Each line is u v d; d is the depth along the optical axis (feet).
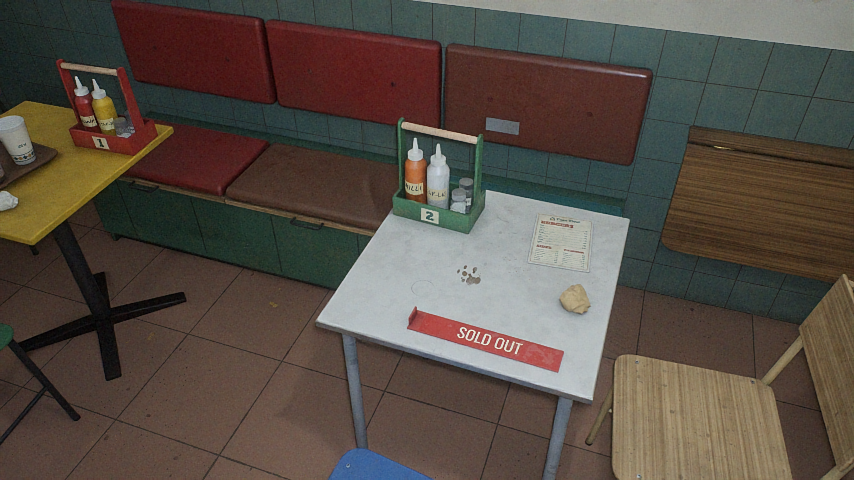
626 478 4.770
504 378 4.364
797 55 6.077
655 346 7.672
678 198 7.060
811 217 6.673
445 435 6.763
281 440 6.737
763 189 6.664
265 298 8.367
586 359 4.421
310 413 6.992
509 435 6.755
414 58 7.271
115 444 6.714
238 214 7.920
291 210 7.458
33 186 6.107
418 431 6.804
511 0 6.678
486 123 7.466
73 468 6.512
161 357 7.620
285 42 7.730
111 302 8.339
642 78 6.532
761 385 5.409
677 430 5.081
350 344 4.988
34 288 8.557
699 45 6.321
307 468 6.485
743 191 6.752
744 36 6.133
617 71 6.587
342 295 4.928
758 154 6.633
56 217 5.728
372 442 6.707
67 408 6.766
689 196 7.000
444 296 4.908
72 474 6.460
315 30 7.505
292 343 7.767
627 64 6.675
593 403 7.054
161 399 7.154
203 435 6.793
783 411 6.949
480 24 6.951
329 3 7.412
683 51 6.406
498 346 4.500
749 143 6.541
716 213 7.015
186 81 8.651
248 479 6.399
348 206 7.340
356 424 5.678
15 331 7.965
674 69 6.544
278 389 7.243
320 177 7.802
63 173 6.274
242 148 8.337
